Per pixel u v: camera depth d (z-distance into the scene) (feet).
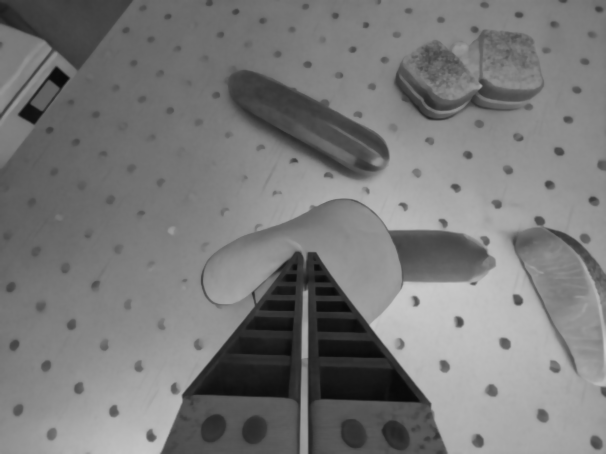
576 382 0.862
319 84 1.208
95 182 1.150
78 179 1.158
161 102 1.234
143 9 1.414
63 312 1.017
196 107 1.216
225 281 0.534
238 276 0.503
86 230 1.100
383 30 1.262
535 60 1.045
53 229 1.106
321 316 0.255
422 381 0.888
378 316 0.867
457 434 0.846
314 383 0.185
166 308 0.998
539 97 1.126
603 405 0.842
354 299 0.615
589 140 1.065
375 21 1.279
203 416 0.165
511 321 0.918
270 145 1.144
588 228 0.980
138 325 0.988
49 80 1.693
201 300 0.998
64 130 1.227
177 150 1.170
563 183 1.027
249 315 0.255
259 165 1.124
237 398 0.175
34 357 0.982
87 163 1.176
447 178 1.060
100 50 1.336
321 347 0.232
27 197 1.151
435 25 1.252
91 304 1.018
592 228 0.979
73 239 1.090
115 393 0.935
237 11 1.364
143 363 0.991
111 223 1.097
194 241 1.057
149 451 0.884
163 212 1.096
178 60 1.290
